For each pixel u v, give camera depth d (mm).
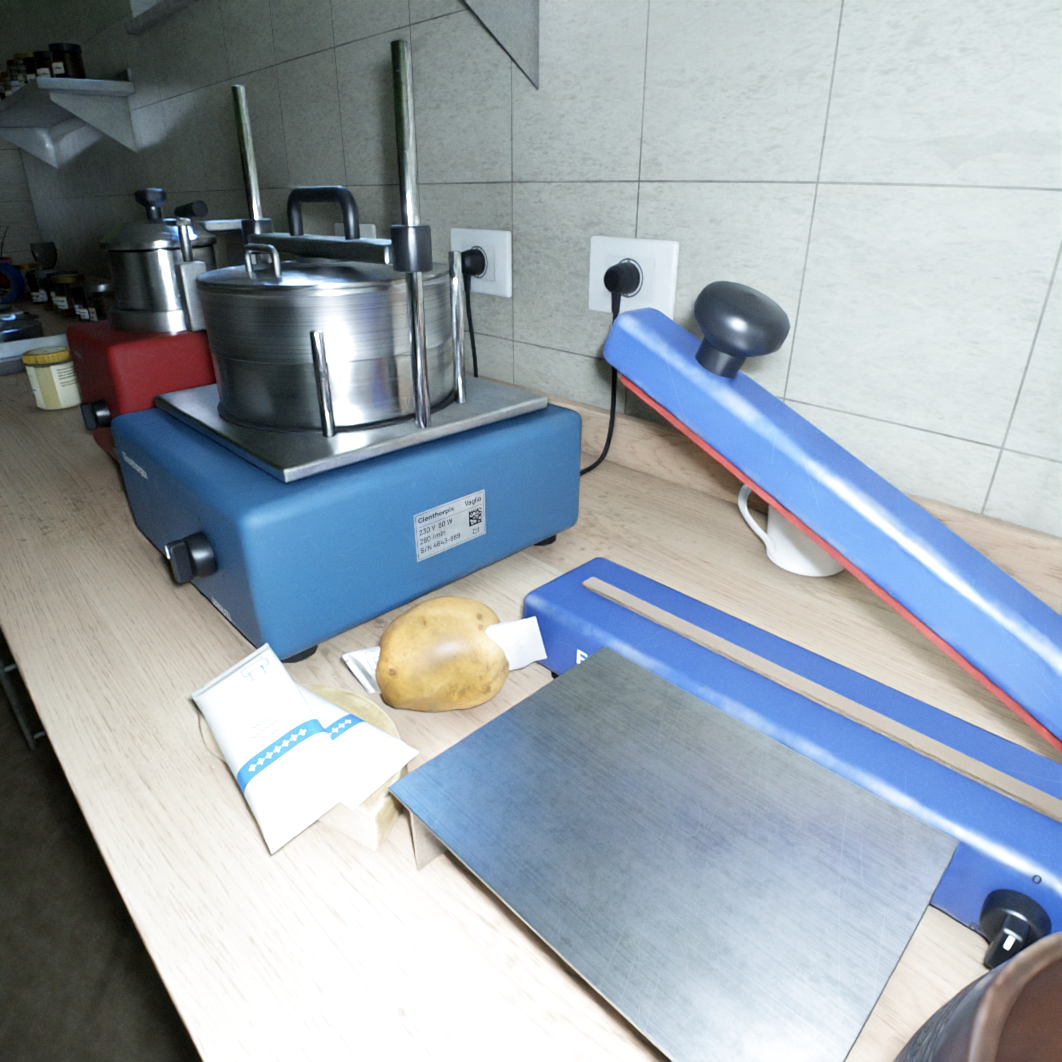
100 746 413
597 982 232
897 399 605
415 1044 267
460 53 842
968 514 580
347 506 463
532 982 290
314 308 471
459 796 306
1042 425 530
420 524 514
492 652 419
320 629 479
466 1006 281
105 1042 1014
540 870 272
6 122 2064
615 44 689
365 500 472
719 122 640
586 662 394
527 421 579
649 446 802
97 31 1690
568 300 846
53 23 1926
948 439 585
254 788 330
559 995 285
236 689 377
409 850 351
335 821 359
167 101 1504
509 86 805
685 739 338
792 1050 211
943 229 537
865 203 572
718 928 249
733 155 641
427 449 517
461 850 280
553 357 895
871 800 302
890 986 285
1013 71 470
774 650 404
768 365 685
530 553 641
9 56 2393
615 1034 271
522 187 841
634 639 414
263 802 324
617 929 249
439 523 527
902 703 361
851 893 261
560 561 627
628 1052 264
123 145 1787
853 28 534
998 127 488
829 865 273
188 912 317
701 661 395
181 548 466
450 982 290
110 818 365
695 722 349
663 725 347
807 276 628
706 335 329
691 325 733
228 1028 270
